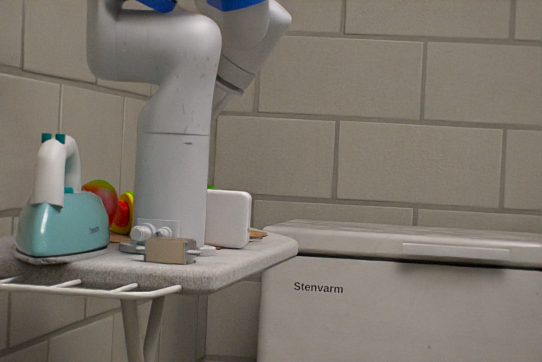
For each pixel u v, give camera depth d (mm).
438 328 3373
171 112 1873
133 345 1972
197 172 1891
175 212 1878
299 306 3421
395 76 3968
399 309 3386
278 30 2216
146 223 1871
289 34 4012
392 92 3970
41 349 2554
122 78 1906
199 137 1890
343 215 3996
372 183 3981
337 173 3997
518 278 3344
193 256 1759
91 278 1685
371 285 3395
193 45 1870
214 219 2063
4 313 2349
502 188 3932
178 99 1873
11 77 2317
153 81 1906
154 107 1881
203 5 2175
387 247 3384
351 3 3982
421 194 3962
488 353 3357
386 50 3971
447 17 3944
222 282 1718
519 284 3344
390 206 3977
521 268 3363
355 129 3987
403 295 3384
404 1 3961
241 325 4043
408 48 3962
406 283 3382
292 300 3423
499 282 3351
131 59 1880
